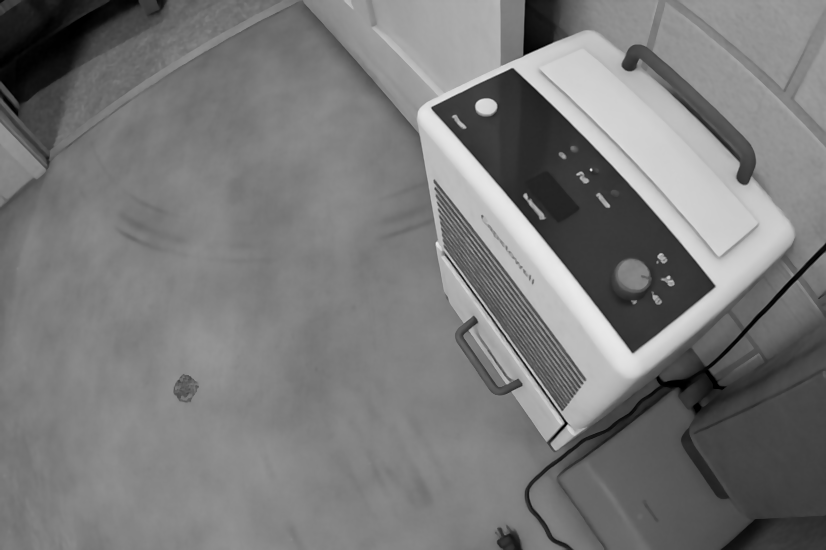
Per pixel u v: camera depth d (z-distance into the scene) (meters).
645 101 0.521
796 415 0.425
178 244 1.181
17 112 1.519
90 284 1.165
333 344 1.051
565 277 0.454
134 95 1.425
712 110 0.460
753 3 0.436
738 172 0.468
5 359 1.106
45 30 1.467
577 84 0.528
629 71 0.540
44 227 1.263
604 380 0.467
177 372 1.054
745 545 0.743
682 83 0.476
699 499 0.792
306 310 1.085
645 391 0.959
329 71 1.355
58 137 1.413
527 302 0.551
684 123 0.507
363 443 0.970
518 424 0.960
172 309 1.114
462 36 0.733
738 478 0.602
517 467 0.929
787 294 0.639
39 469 0.980
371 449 0.964
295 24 1.462
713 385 0.917
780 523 0.707
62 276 1.186
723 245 0.443
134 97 1.425
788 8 0.398
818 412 0.389
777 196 0.571
